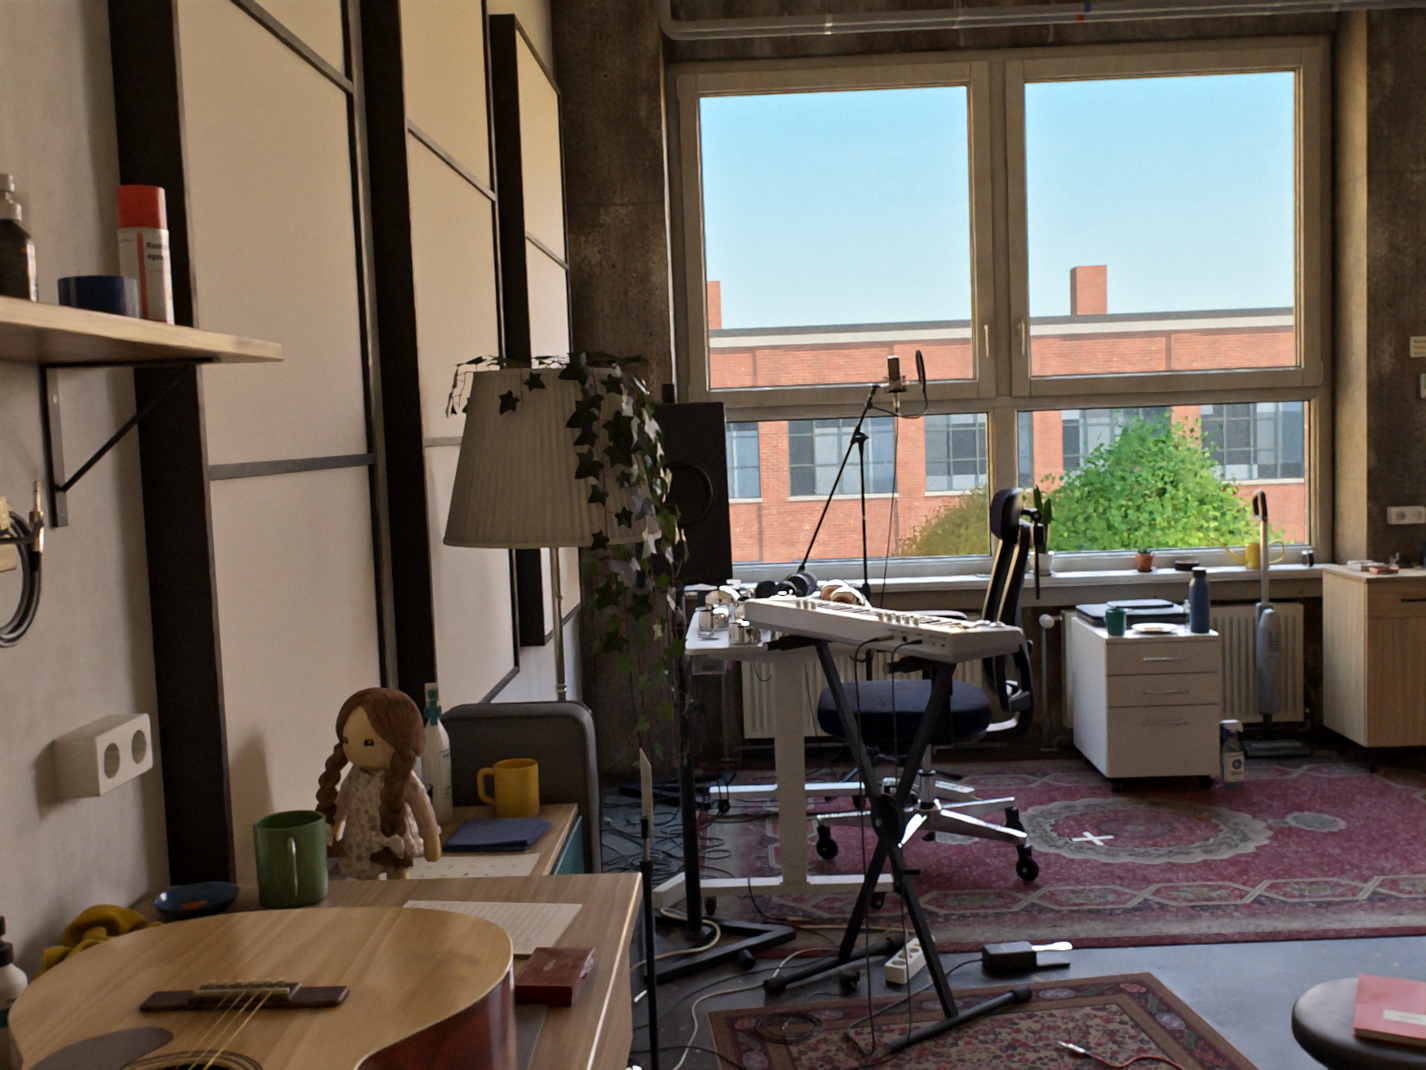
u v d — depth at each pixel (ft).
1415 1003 6.712
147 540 5.604
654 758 18.728
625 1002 5.097
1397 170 17.880
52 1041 3.280
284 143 6.769
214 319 5.821
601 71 18.006
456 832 7.799
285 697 6.502
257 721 6.133
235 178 6.116
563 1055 3.903
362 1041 3.217
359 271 7.978
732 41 18.827
